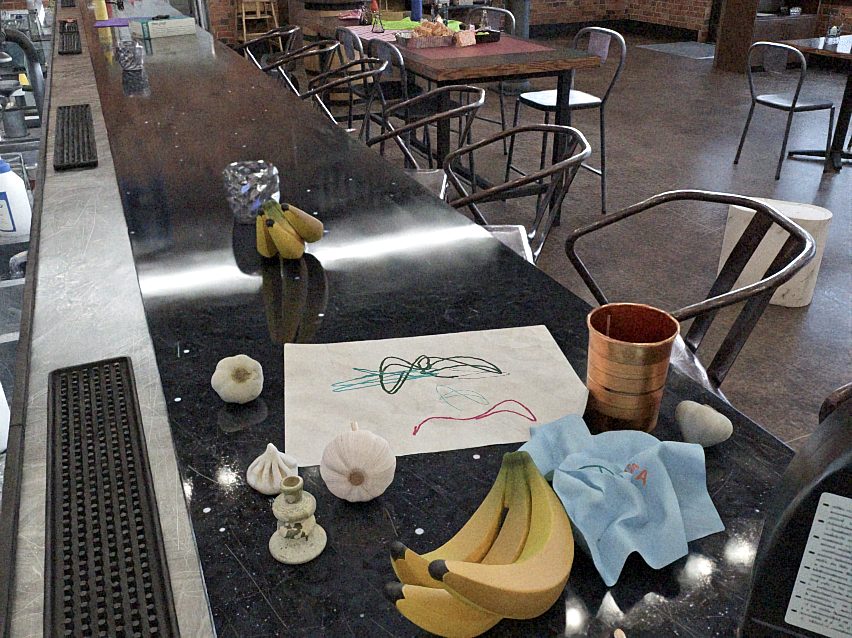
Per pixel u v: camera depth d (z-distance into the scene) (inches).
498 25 203.18
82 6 177.29
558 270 143.36
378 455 23.06
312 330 34.19
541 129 78.26
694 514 22.41
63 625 20.33
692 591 20.66
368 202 49.92
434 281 38.77
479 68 135.67
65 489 24.81
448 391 29.58
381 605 20.33
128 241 45.61
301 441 26.77
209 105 77.55
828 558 17.19
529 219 168.24
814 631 18.17
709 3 405.01
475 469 25.37
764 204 54.69
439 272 39.77
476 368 31.08
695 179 193.26
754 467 25.33
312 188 52.70
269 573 21.37
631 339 27.99
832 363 112.33
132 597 21.02
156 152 61.52
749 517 23.20
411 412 28.30
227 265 40.85
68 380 31.35
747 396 104.73
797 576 17.75
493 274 39.48
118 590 21.23
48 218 49.36
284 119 71.61
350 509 23.69
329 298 37.11
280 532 21.61
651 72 331.78
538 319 34.94
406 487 24.59
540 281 38.65
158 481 25.82
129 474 25.51
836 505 16.57
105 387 30.84
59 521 23.89
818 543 17.15
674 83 308.64
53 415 28.86
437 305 36.32
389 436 26.99
